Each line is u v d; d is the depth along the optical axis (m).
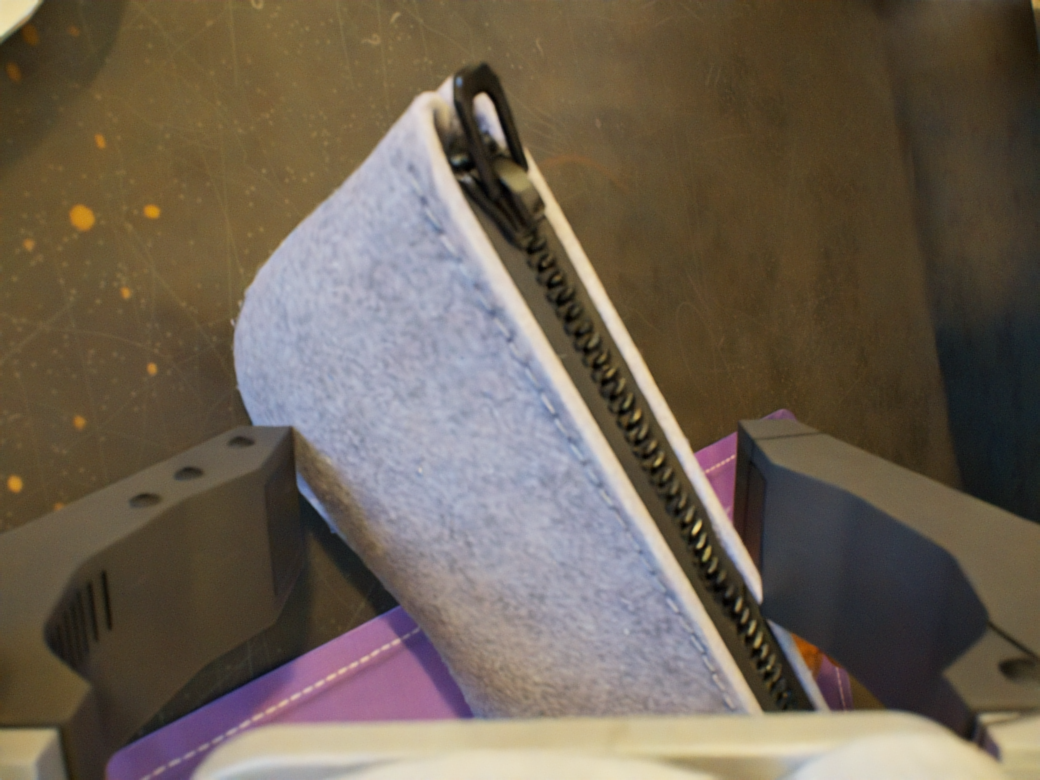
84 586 0.100
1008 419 0.446
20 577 0.096
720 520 0.130
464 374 0.119
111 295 0.161
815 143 0.333
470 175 0.103
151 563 0.112
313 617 0.185
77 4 0.160
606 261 0.251
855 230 0.351
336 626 0.188
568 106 0.244
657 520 0.122
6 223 0.151
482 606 0.149
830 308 0.334
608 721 0.054
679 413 0.270
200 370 0.171
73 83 0.159
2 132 0.151
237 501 0.125
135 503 0.114
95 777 0.078
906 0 0.393
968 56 0.437
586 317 0.115
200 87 0.175
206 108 0.175
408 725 0.054
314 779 0.051
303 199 0.188
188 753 0.164
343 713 0.186
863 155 0.358
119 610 0.106
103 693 0.104
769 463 0.130
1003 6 0.473
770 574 0.133
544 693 0.156
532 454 0.123
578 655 0.145
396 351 0.123
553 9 0.243
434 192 0.103
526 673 0.155
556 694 0.154
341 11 0.197
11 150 0.152
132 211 0.165
